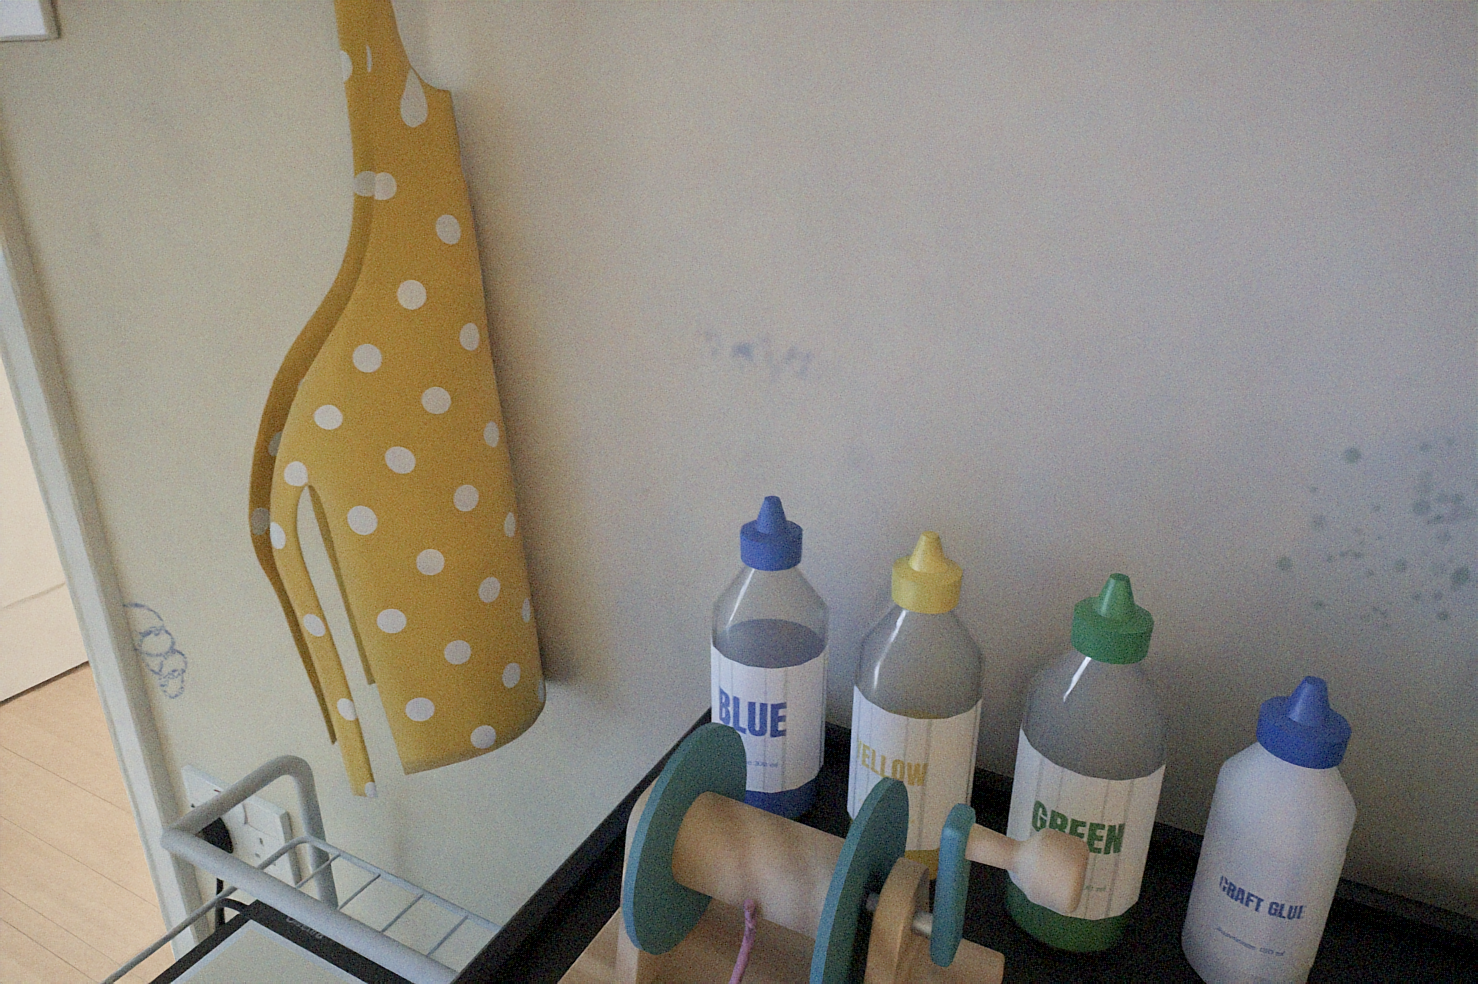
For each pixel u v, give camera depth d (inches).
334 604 29.97
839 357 19.21
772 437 20.55
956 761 16.19
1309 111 14.33
